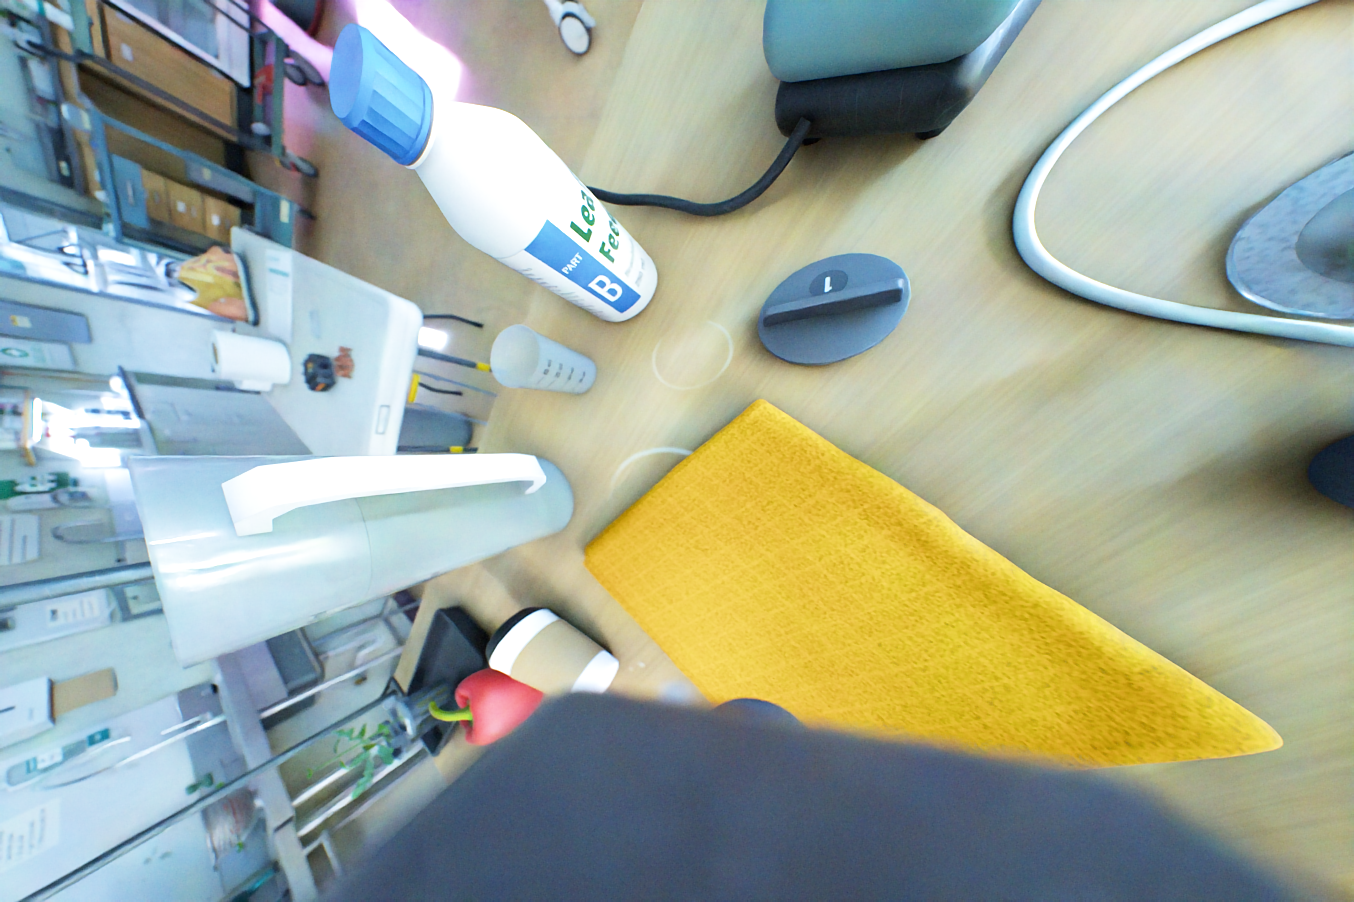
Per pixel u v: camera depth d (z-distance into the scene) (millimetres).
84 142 2420
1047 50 116
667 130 189
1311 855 109
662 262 202
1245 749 101
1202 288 106
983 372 135
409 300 1878
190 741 1381
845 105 125
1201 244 105
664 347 208
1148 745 111
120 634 1618
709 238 185
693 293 194
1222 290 104
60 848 1075
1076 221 117
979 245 131
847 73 115
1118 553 122
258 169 2934
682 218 191
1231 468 107
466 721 288
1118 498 121
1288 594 105
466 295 1594
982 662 135
